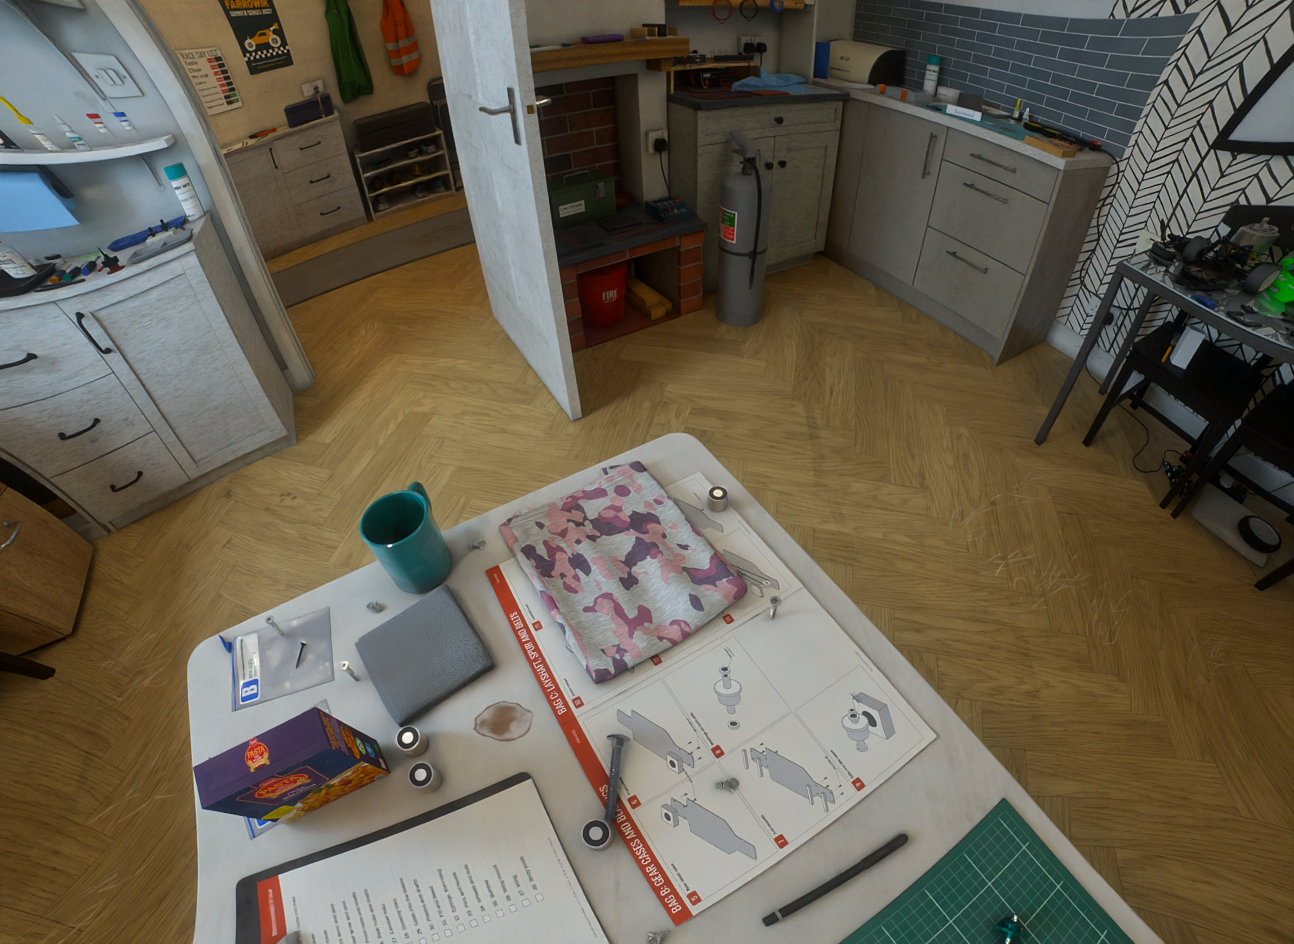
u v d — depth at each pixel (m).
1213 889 0.853
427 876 0.402
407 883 0.395
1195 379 1.373
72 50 1.146
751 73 2.110
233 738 0.476
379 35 2.992
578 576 0.609
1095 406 1.969
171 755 1.090
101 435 1.398
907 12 2.059
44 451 1.318
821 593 0.601
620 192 2.375
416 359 2.258
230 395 1.633
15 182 1.158
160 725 1.142
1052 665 1.251
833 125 2.204
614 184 2.334
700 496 0.699
